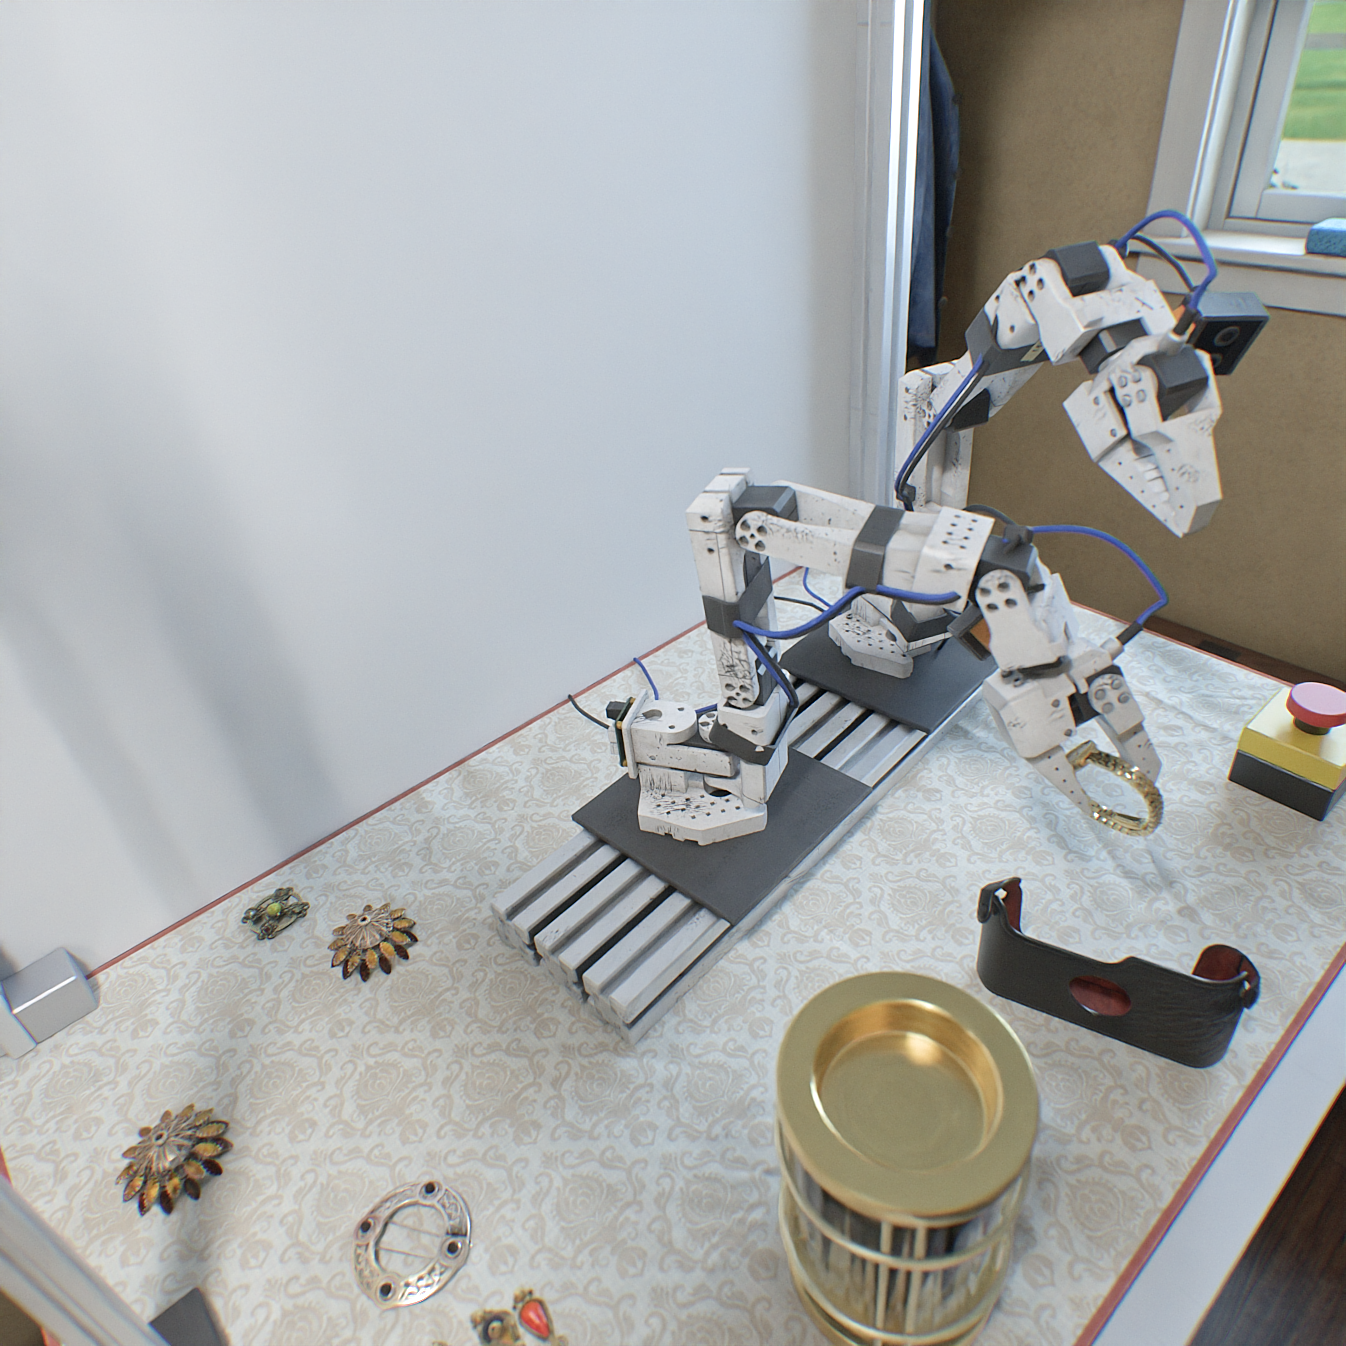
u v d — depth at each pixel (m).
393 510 0.713
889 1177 0.374
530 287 0.717
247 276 0.586
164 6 0.509
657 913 0.643
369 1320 0.496
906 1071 0.431
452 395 0.709
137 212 0.536
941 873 0.702
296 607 0.692
